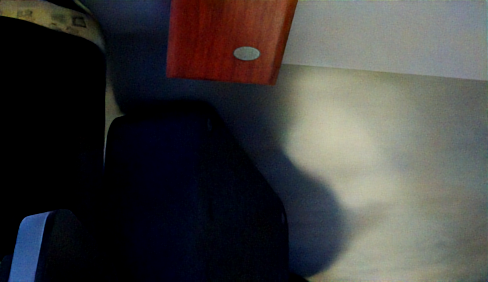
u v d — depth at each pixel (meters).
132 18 0.291
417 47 0.279
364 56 0.284
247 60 0.268
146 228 0.311
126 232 0.312
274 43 0.261
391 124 0.343
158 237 0.308
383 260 0.457
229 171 0.342
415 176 0.378
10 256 0.170
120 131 0.329
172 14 0.253
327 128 0.347
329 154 0.364
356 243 0.439
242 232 0.347
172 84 0.324
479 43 0.276
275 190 0.393
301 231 0.429
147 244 0.308
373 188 0.389
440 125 0.342
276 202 0.389
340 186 0.388
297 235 0.433
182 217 0.308
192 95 0.329
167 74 0.279
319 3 0.262
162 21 0.292
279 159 0.369
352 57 0.285
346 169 0.375
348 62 0.287
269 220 0.378
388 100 0.329
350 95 0.326
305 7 0.264
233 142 0.349
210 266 0.312
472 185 0.384
